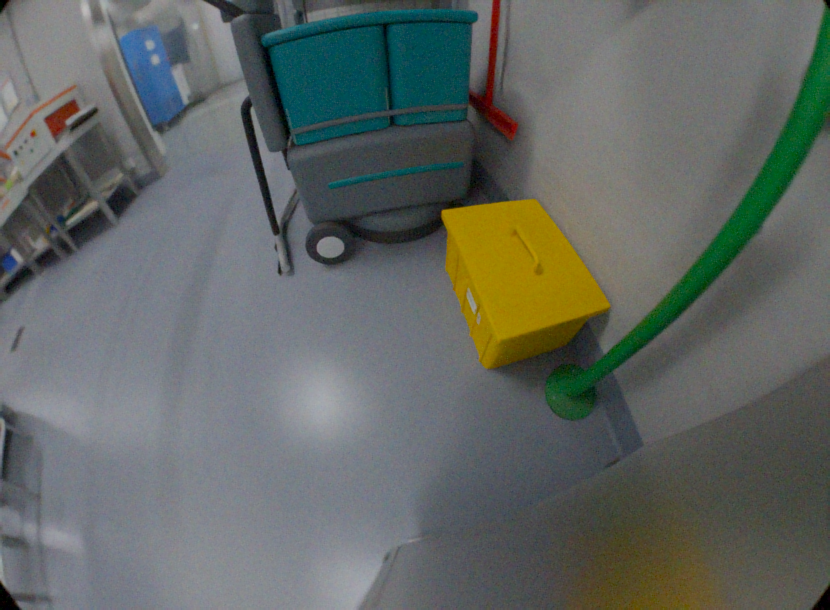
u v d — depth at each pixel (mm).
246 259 1018
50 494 340
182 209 1309
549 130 648
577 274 632
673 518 129
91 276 1061
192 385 716
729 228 205
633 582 86
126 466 527
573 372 708
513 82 720
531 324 560
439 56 552
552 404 663
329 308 872
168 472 548
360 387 726
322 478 588
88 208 1129
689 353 370
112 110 1046
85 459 495
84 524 345
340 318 850
